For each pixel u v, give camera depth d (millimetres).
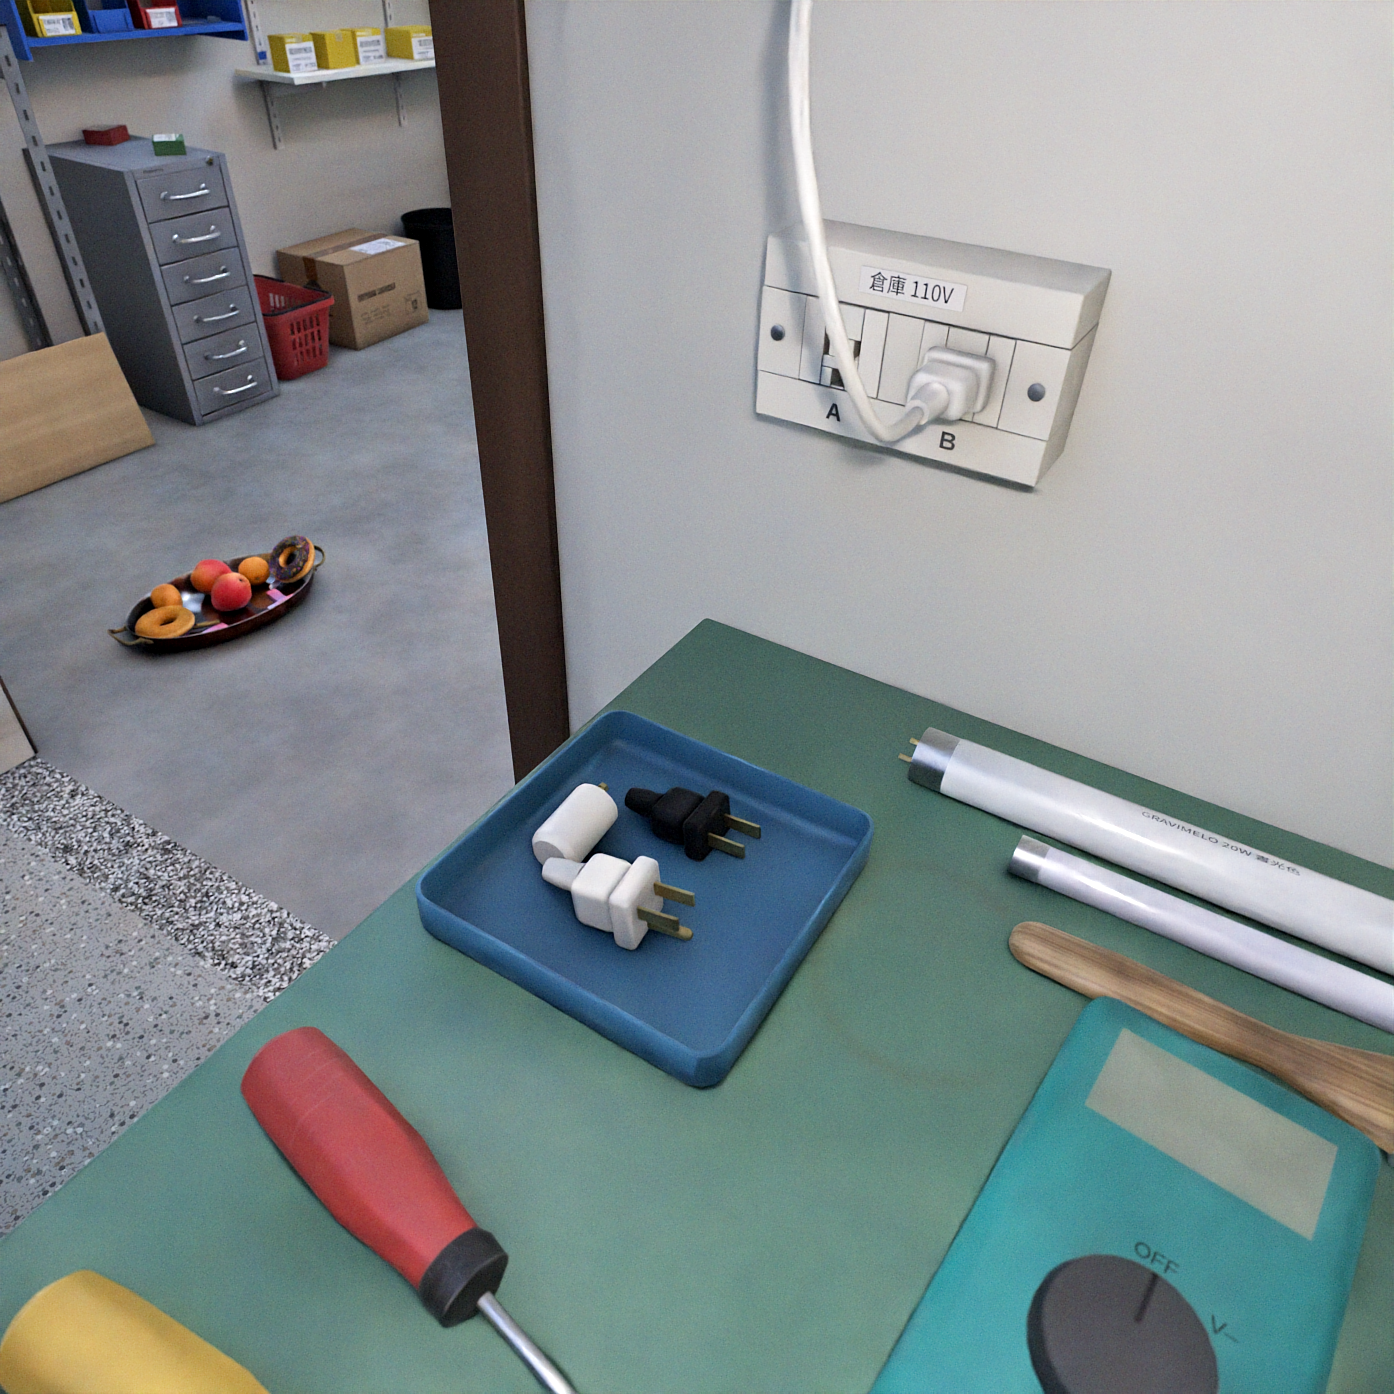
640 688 497
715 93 402
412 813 1614
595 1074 334
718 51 393
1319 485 361
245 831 1572
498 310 509
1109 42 327
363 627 2014
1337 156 312
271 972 1371
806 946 364
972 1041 348
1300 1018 359
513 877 396
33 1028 1293
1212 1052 302
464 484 2510
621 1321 276
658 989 358
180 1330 254
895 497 454
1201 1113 286
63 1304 248
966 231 380
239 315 2716
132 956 1384
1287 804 431
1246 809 442
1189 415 372
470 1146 313
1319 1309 247
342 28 2963
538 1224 296
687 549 535
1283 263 333
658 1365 268
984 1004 360
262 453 2612
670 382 485
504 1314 266
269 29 2925
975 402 363
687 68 403
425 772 1690
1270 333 345
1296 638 393
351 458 2605
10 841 1541
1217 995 366
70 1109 1210
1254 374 354
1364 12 292
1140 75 327
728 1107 326
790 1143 317
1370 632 378
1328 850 424
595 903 362
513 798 403
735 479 495
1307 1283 251
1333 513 364
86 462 2501
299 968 1377
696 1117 323
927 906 394
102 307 2667
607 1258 289
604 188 450
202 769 1679
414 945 372
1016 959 375
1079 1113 285
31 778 1650
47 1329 243
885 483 453
